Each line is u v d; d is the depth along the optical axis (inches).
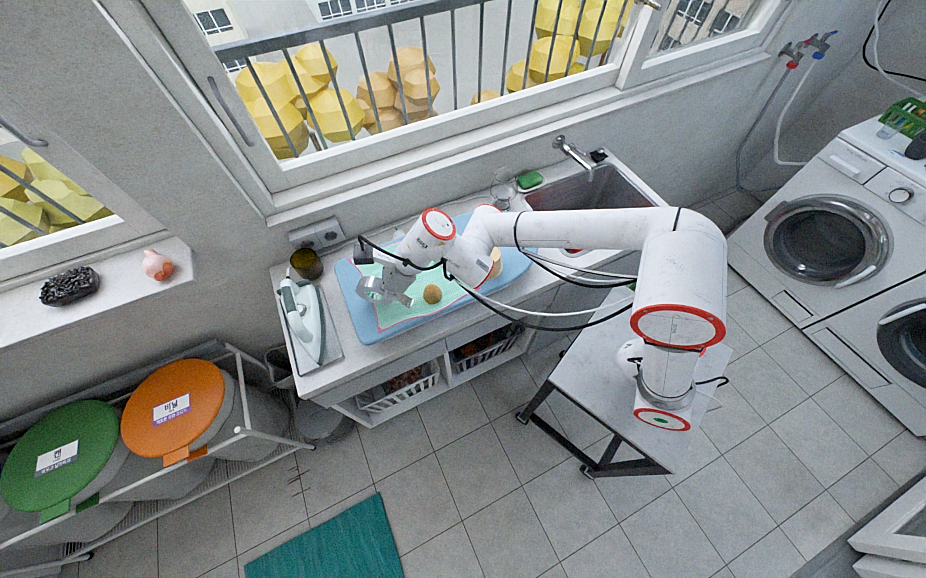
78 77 22.42
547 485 58.95
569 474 59.75
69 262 34.31
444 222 27.04
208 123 28.71
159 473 41.66
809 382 67.19
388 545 54.70
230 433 45.97
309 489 59.22
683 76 50.91
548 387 40.90
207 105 28.72
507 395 66.86
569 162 51.78
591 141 51.51
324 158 38.13
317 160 37.96
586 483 59.01
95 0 20.60
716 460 60.49
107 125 25.00
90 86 23.00
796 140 80.03
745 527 55.47
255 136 33.13
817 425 63.15
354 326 35.26
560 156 51.04
